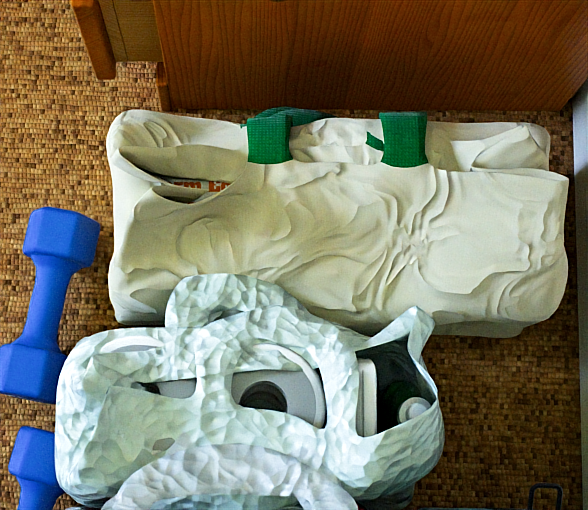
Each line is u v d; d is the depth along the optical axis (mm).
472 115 1220
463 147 996
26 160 1210
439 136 1004
